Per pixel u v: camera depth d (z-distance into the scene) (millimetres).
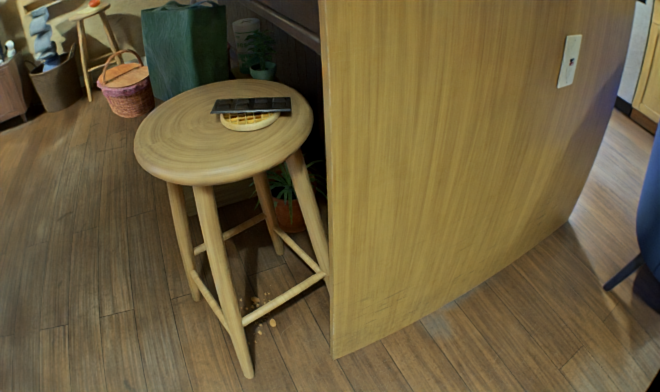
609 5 566
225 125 596
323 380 804
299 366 843
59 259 1160
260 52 1219
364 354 854
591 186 1238
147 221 1319
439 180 594
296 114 617
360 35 395
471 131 562
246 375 808
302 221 1233
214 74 1170
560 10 503
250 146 551
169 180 526
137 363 845
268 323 957
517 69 532
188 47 1077
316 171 1494
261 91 703
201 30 1087
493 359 772
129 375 811
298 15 458
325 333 919
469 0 422
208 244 609
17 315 932
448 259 776
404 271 716
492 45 480
